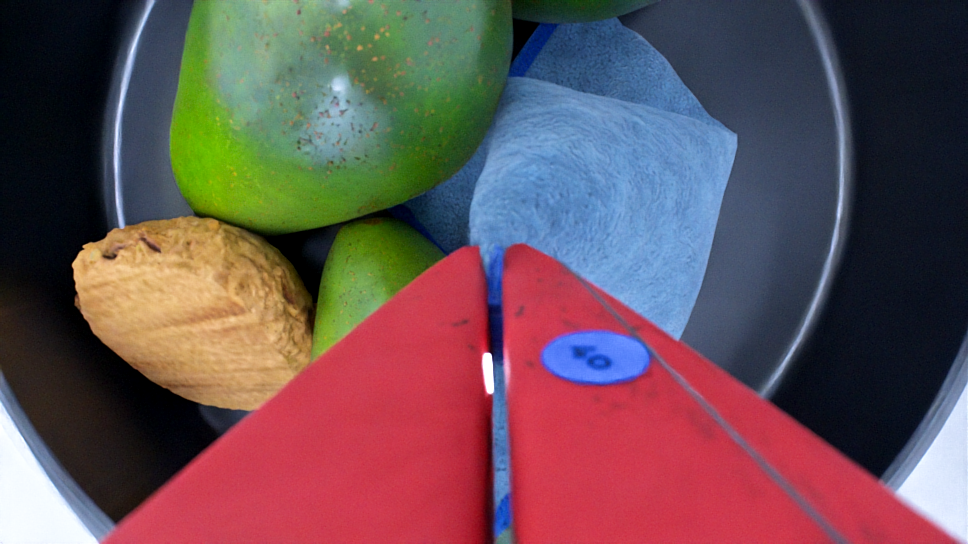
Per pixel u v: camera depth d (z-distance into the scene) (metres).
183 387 0.183
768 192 0.206
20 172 0.164
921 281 0.176
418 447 0.051
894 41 0.179
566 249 0.114
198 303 0.156
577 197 0.113
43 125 0.170
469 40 0.117
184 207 0.197
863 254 0.199
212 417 0.205
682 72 0.201
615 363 0.061
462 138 0.131
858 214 0.203
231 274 0.151
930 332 0.169
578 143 0.123
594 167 0.121
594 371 0.060
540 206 0.106
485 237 0.096
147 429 0.182
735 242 0.207
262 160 0.130
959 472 0.224
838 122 0.204
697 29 0.199
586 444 0.050
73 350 0.171
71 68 0.177
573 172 0.116
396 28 0.109
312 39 0.109
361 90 0.113
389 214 0.201
